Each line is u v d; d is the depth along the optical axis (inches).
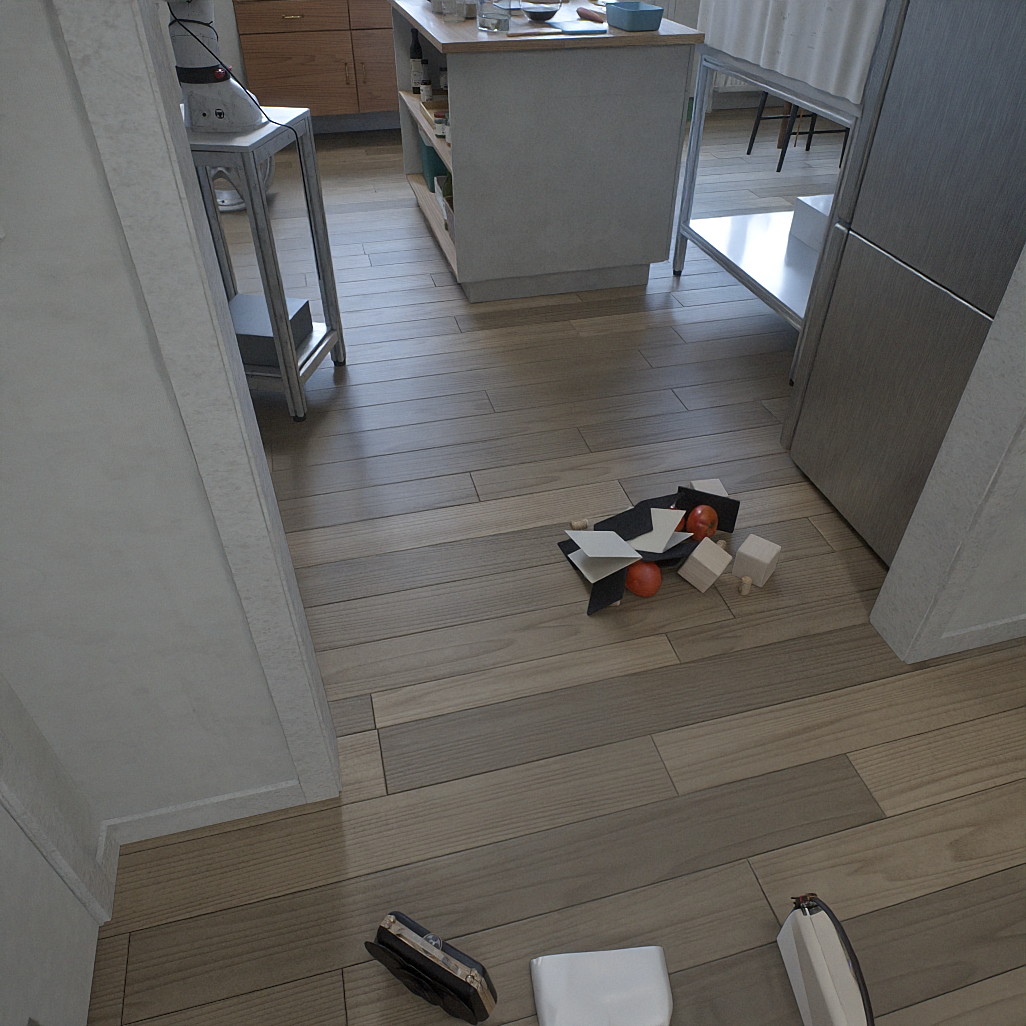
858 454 75.01
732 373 103.99
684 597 72.21
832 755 59.43
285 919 49.91
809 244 114.70
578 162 109.67
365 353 107.65
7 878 38.90
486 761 58.92
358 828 54.73
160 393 34.53
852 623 69.81
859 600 72.00
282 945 48.68
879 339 69.41
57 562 38.57
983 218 56.32
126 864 52.54
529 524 80.04
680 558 70.94
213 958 48.03
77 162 28.18
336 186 163.51
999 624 66.11
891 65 62.82
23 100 26.58
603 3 124.73
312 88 174.14
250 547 40.51
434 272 129.05
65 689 43.92
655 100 107.02
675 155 112.62
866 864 52.85
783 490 84.62
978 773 58.20
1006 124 53.07
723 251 113.07
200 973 47.36
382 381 101.90
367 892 51.30
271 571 41.87
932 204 60.78
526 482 85.45
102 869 49.69
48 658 42.21
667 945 48.84
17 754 41.13
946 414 63.10
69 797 47.80
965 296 59.17
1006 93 52.63
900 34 61.39
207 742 49.86
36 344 31.80
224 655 45.48
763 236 117.84
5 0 24.78
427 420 94.80
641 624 69.63
